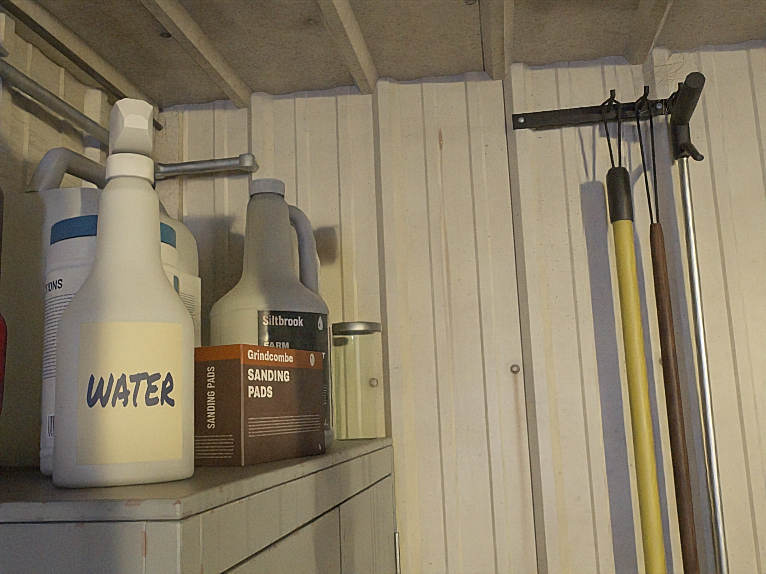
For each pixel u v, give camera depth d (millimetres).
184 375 526
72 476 484
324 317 879
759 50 1197
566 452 1155
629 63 1234
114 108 549
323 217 1283
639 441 1074
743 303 1144
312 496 668
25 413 703
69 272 590
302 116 1315
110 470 488
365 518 894
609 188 1141
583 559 1127
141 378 505
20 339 717
